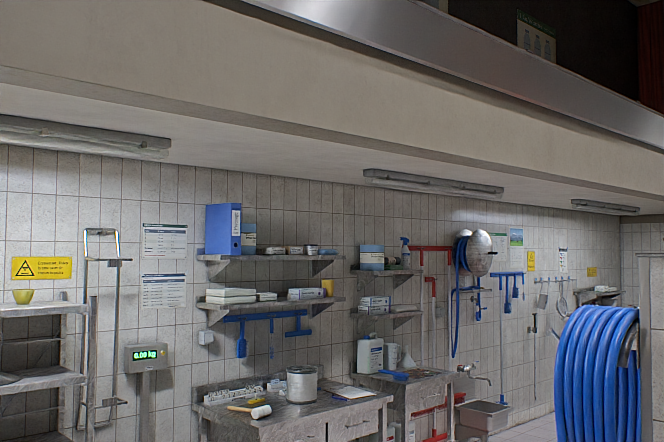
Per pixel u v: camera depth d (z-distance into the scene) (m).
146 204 3.561
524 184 4.682
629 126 4.820
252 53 2.311
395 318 5.057
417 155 3.242
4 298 3.021
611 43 8.434
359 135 2.709
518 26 6.647
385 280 5.006
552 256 7.043
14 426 3.035
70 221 3.255
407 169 3.873
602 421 1.635
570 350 1.722
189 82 2.117
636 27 9.112
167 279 3.639
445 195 5.622
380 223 4.984
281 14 2.411
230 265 3.955
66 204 3.243
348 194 4.734
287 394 3.765
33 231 3.124
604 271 8.044
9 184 3.052
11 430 3.025
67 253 3.239
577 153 4.243
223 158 3.463
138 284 3.512
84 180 3.313
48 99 2.124
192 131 2.680
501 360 6.054
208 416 3.642
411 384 4.319
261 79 2.337
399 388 4.320
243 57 2.281
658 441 1.647
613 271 8.249
